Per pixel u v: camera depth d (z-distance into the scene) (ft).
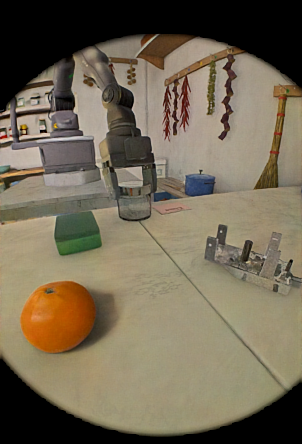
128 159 1.035
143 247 0.907
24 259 0.795
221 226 0.816
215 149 4.207
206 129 4.325
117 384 0.369
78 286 0.469
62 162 2.071
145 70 6.479
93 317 0.455
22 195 1.772
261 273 0.636
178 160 5.849
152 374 0.393
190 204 1.550
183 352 0.443
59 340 0.370
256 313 0.547
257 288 0.648
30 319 0.364
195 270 0.746
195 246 0.919
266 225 1.165
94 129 6.769
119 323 0.519
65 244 0.805
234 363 0.411
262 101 2.813
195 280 0.691
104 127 6.890
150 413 0.316
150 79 6.395
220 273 0.729
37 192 1.864
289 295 0.609
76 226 0.879
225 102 3.308
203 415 0.309
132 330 0.500
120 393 0.351
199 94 4.223
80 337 0.410
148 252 0.866
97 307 0.570
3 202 1.565
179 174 5.969
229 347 0.451
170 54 4.823
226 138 3.814
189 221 1.213
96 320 0.526
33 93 5.018
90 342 0.460
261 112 2.901
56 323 0.371
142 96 6.925
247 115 3.181
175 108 5.064
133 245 0.924
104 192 1.806
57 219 0.962
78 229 0.849
